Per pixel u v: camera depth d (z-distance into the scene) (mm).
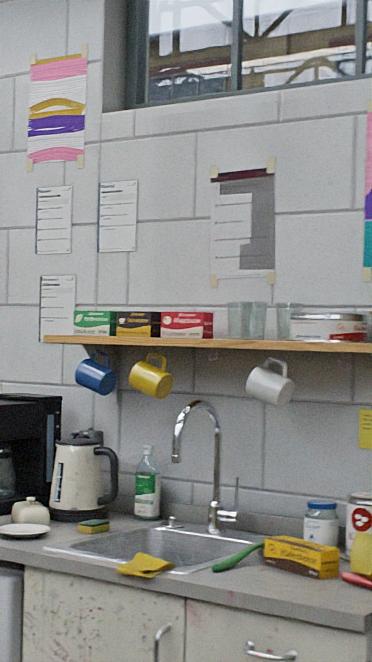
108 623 2386
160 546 2831
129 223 3113
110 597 2384
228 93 3059
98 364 2941
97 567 2381
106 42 3204
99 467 2967
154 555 2832
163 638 2297
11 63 3409
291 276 2799
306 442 2766
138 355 3092
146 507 2952
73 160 3249
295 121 2803
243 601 2156
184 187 3005
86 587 2425
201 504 2956
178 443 2628
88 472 2931
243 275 2884
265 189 2848
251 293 2870
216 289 2937
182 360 3000
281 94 2827
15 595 2596
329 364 2730
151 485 2948
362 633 2023
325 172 2744
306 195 2776
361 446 2671
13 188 3396
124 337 2830
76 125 3242
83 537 2674
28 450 3125
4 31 3430
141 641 2331
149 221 3081
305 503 2765
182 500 2994
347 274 2704
